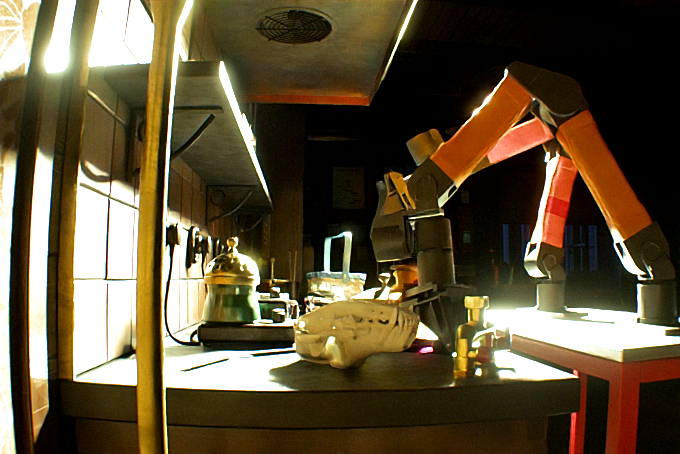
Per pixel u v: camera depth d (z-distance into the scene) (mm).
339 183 7169
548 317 1045
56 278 495
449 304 737
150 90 375
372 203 7197
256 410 502
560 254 1092
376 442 530
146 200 365
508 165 7551
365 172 7208
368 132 7201
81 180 524
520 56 4380
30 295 428
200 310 1227
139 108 679
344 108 6207
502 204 7535
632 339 626
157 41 378
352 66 1654
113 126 618
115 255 636
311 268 5128
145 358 354
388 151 7291
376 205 7191
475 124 802
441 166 802
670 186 7039
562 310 1086
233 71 1679
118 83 585
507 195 7560
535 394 531
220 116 733
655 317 695
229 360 683
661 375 555
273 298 1102
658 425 3032
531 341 825
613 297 4863
